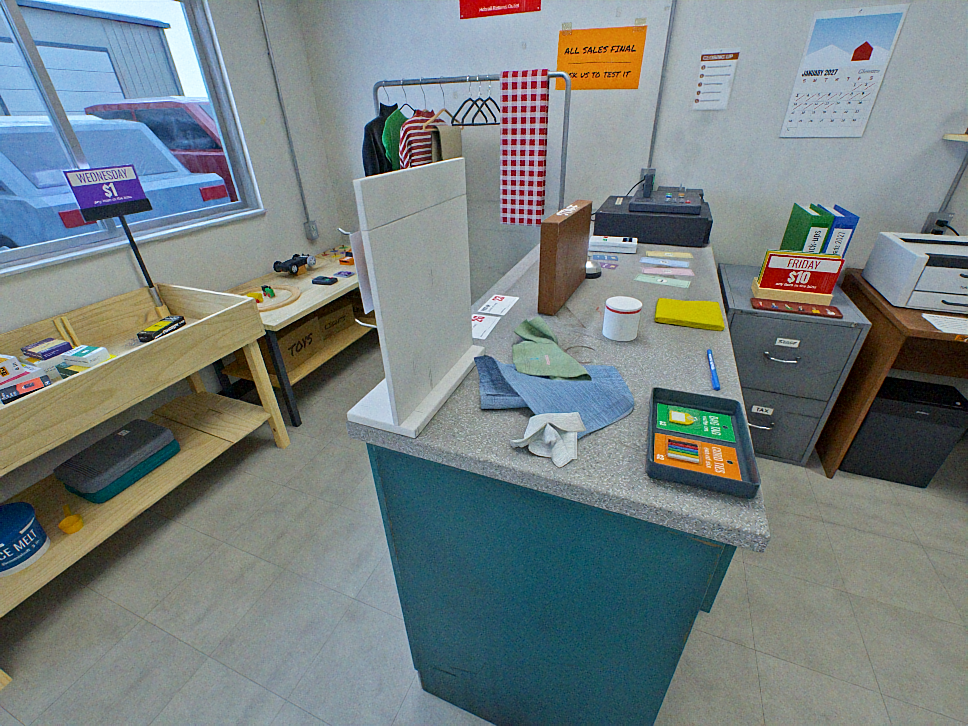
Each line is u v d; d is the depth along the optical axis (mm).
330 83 2545
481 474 661
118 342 1751
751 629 1313
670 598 647
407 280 636
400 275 616
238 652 1288
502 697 1026
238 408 2018
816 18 1677
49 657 1286
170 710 1164
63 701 1187
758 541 527
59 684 1223
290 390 2134
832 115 1790
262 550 1592
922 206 1822
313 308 2064
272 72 2328
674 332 997
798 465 1906
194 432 1869
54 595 1456
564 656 836
